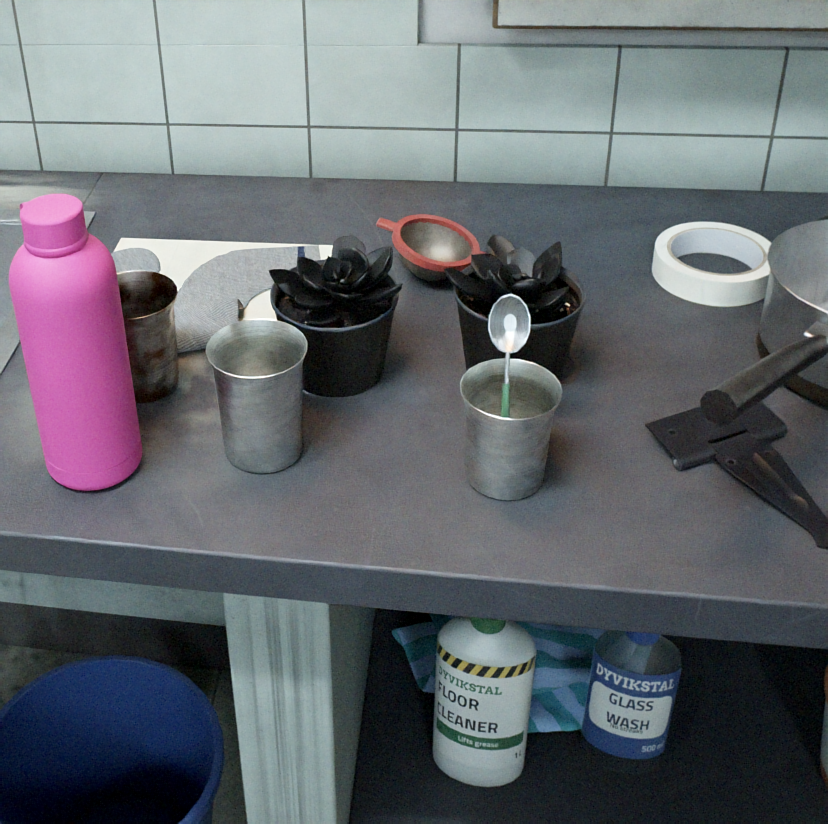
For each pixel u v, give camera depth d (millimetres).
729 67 1091
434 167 1208
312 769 962
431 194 1193
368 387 925
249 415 821
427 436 875
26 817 1432
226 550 790
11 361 996
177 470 863
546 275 892
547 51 1118
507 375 809
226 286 1066
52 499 845
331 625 878
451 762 1140
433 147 1196
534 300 878
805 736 1160
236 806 1534
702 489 804
